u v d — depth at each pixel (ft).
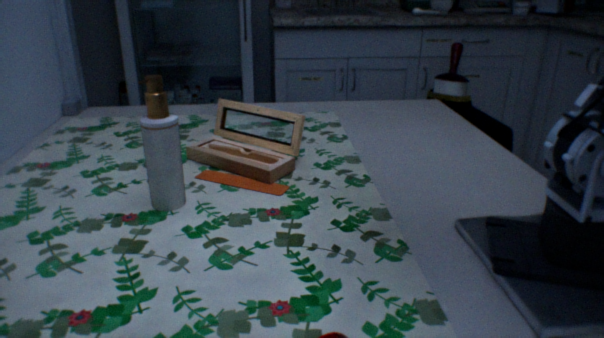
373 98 7.640
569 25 6.733
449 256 1.985
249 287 1.790
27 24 3.314
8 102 3.034
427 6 8.123
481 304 1.699
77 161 2.959
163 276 1.853
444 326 1.591
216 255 1.990
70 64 3.851
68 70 3.897
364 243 2.077
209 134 3.438
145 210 2.360
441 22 7.105
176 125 2.241
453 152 3.108
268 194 2.527
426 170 2.832
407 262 1.941
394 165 2.904
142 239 2.107
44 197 2.492
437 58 7.440
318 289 1.779
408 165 2.904
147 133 2.191
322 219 2.276
